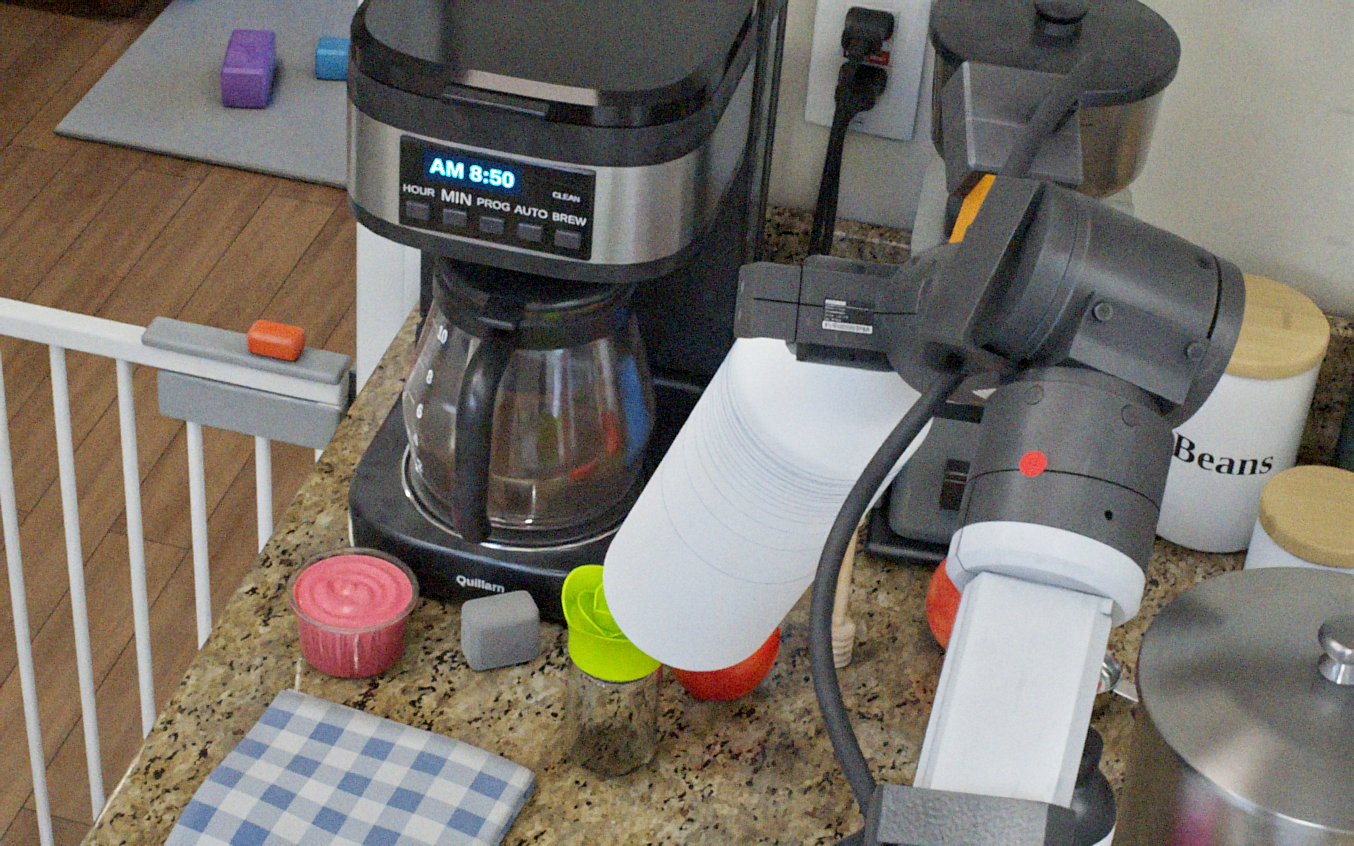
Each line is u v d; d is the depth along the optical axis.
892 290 0.905
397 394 1.672
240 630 1.477
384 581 1.457
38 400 3.167
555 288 1.411
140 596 2.129
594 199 1.318
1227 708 1.165
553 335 1.415
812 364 1.009
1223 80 1.563
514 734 1.423
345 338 3.317
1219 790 1.140
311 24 3.971
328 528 1.557
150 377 3.221
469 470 1.393
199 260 3.442
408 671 1.459
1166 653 1.204
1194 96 1.574
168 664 2.797
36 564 2.916
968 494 0.764
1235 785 1.138
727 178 1.416
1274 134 1.574
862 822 1.384
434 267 1.451
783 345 1.019
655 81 1.304
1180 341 0.766
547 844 1.356
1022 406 0.760
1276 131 1.573
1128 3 1.451
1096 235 0.767
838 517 0.807
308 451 3.120
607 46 1.331
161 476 3.062
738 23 1.369
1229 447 1.540
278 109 3.753
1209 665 1.188
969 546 0.750
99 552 2.941
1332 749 1.144
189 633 2.840
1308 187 1.588
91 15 3.982
